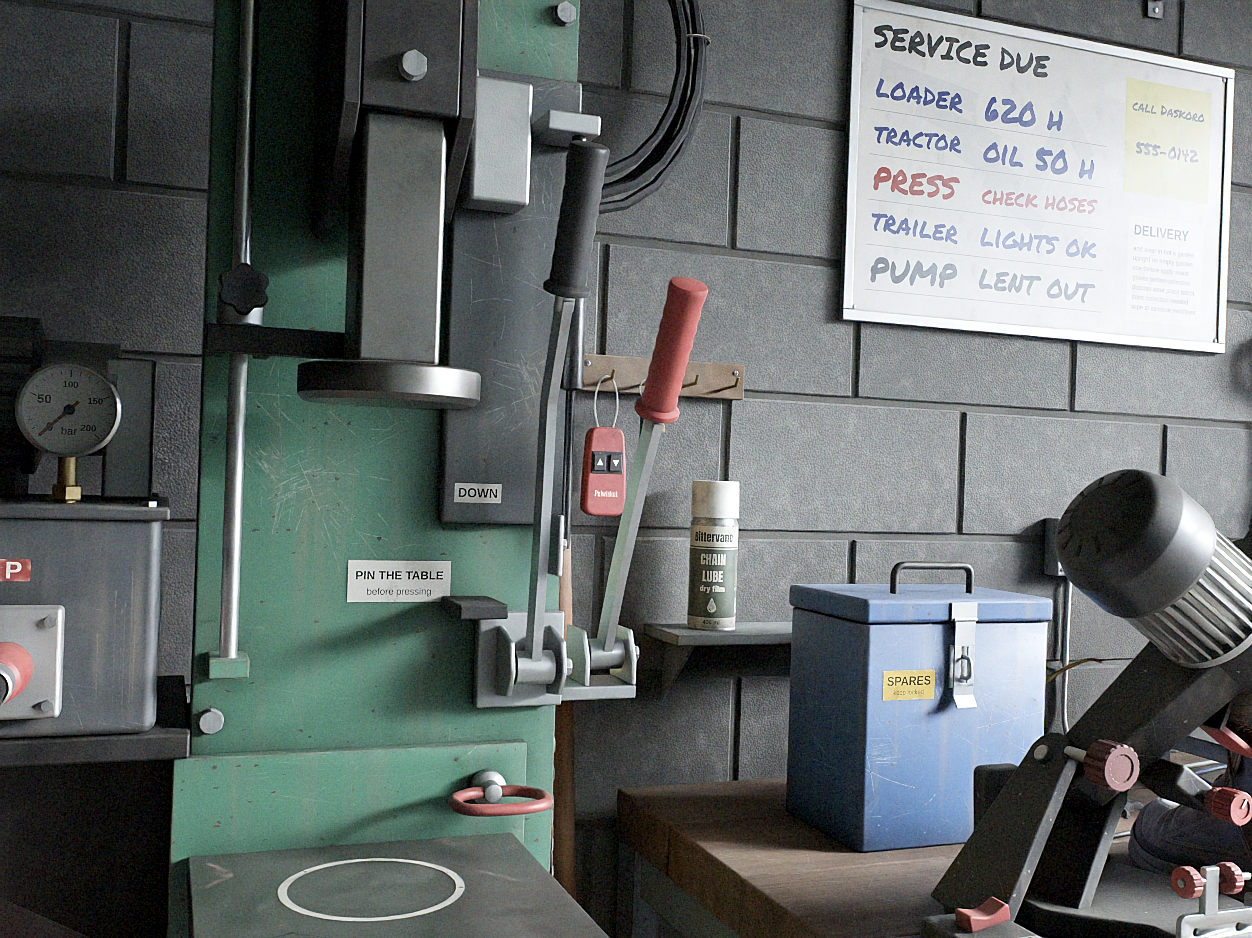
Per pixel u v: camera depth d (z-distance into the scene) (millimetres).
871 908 1210
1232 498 2056
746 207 1724
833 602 1448
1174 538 1004
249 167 923
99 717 901
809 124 1764
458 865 931
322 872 904
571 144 903
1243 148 2054
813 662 1494
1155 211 1977
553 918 827
